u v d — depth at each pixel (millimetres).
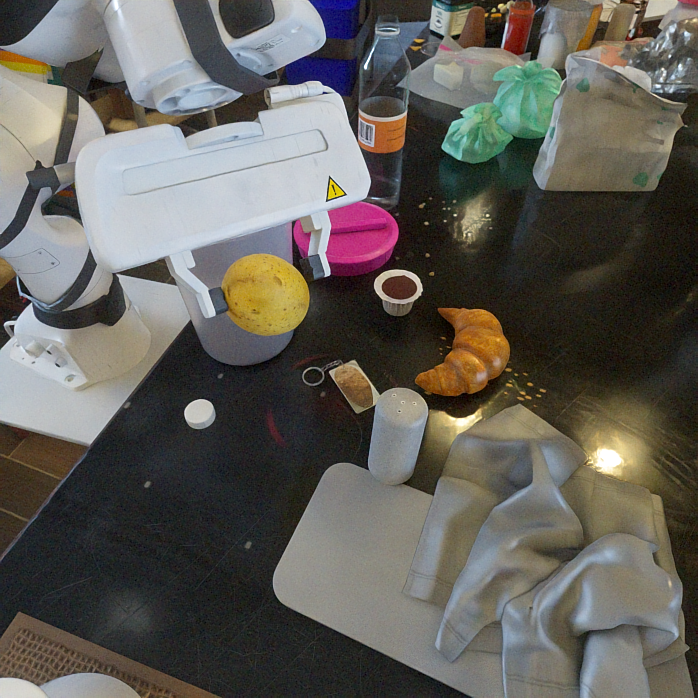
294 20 288
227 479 500
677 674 387
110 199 302
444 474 500
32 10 308
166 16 291
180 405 558
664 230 765
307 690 386
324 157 364
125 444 526
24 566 446
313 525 466
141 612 422
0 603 426
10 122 563
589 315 648
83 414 765
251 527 469
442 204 811
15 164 559
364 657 400
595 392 568
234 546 457
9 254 617
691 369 590
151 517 475
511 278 694
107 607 424
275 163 348
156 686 385
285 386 574
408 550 451
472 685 385
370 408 555
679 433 534
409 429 432
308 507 477
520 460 463
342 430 536
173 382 578
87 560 449
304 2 295
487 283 688
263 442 527
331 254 688
